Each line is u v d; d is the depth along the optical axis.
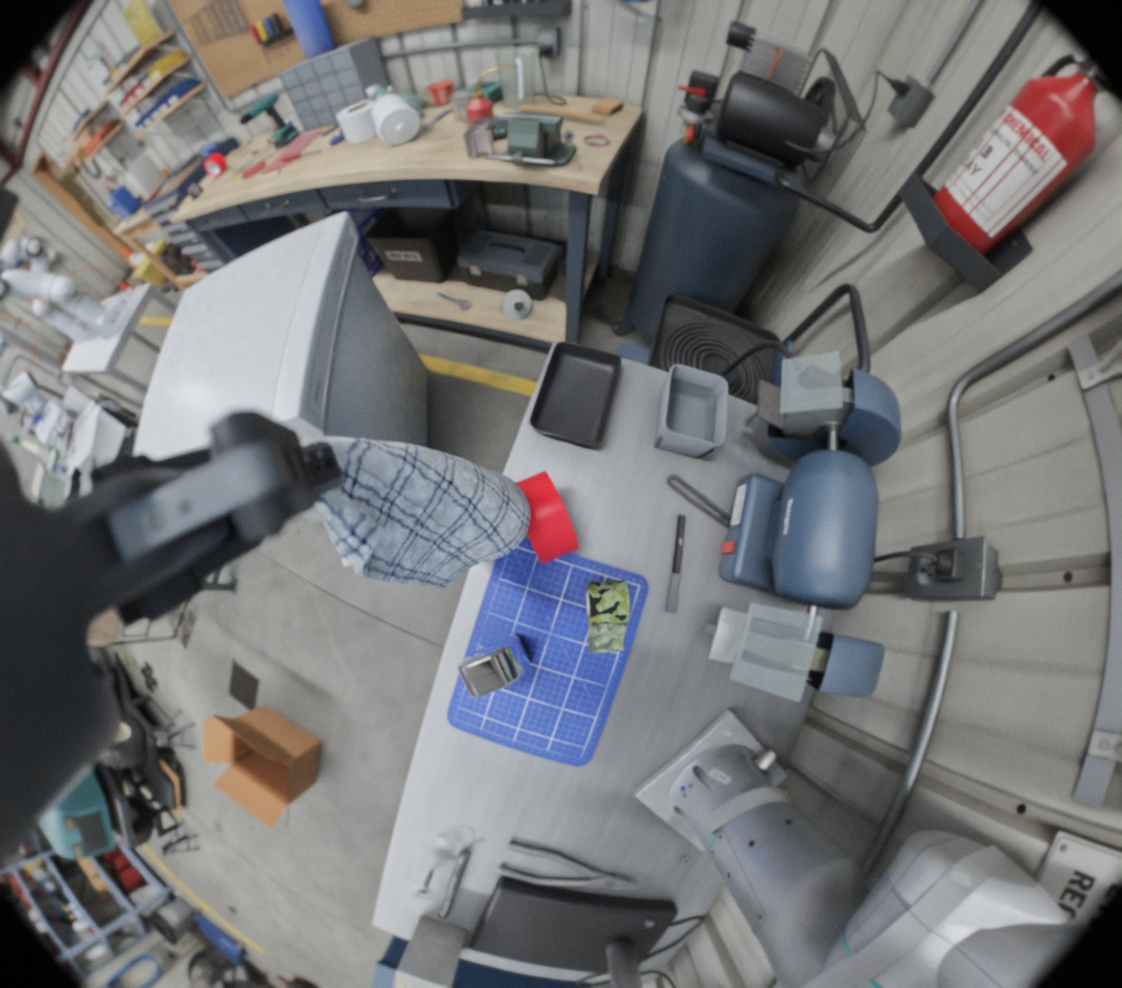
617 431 0.523
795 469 0.374
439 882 0.356
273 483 0.054
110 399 1.446
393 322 1.054
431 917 0.332
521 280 1.277
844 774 0.296
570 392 0.535
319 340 0.579
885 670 0.316
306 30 0.380
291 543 1.319
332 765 1.101
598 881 0.353
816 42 0.322
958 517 0.258
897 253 0.403
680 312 0.846
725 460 0.514
